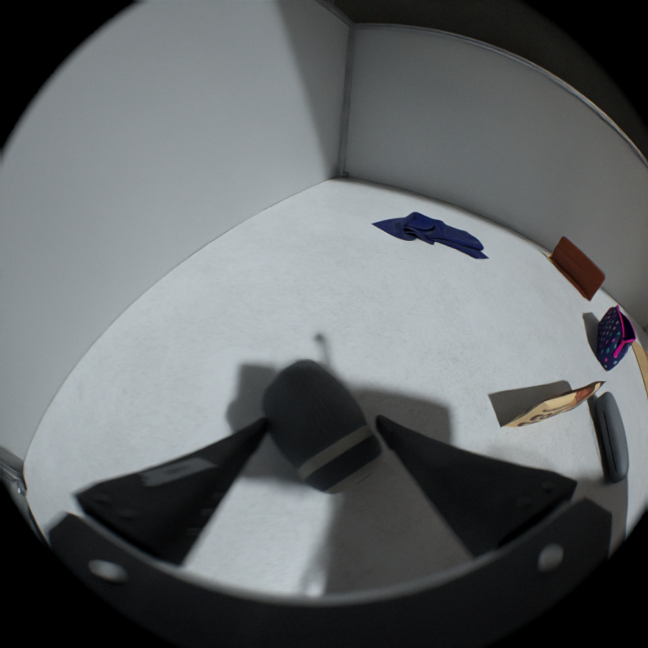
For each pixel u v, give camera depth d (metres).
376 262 0.348
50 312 0.121
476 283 0.335
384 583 0.081
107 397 0.157
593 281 0.336
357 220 0.458
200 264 0.324
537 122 0.309
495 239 0.496
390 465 0.154
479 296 0.312
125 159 0.157
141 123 0.145
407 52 0.342
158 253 0.277
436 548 0.099
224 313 0.256
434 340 0.247
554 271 0.437
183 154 0.236
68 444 0.098
